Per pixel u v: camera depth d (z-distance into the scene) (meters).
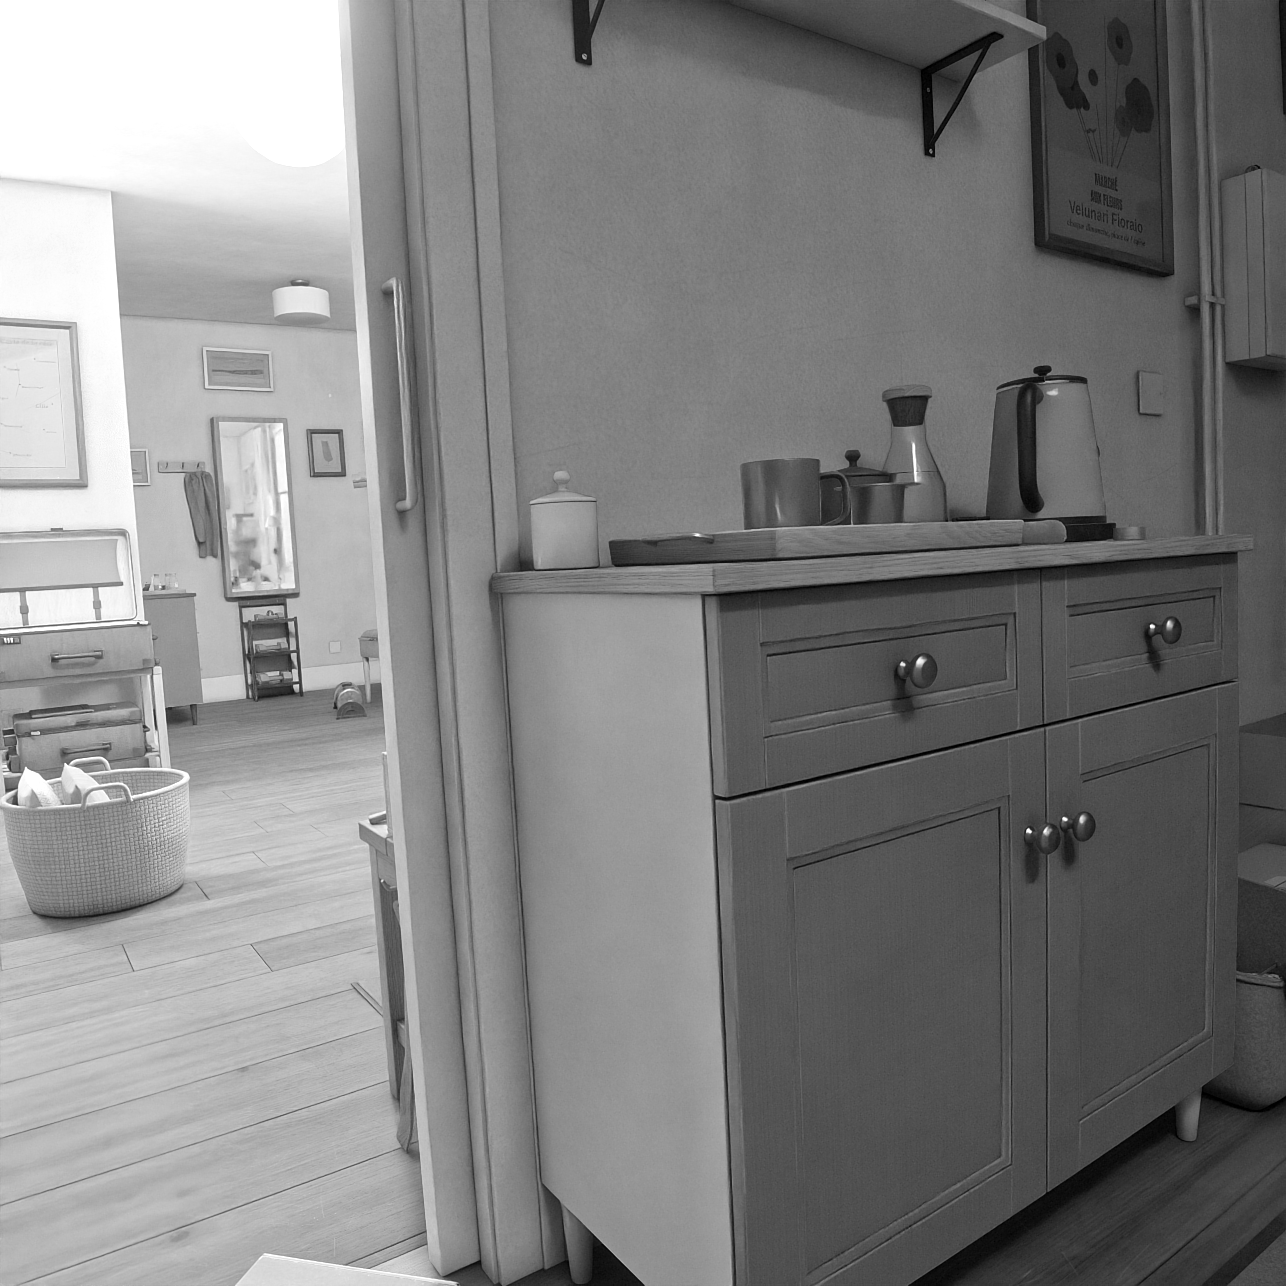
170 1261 1.242
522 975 1.175
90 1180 1.421
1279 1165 1.310
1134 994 1.204
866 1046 0.939
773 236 1.357
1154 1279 1.123
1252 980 1.418
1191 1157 1.344
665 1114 0.944
